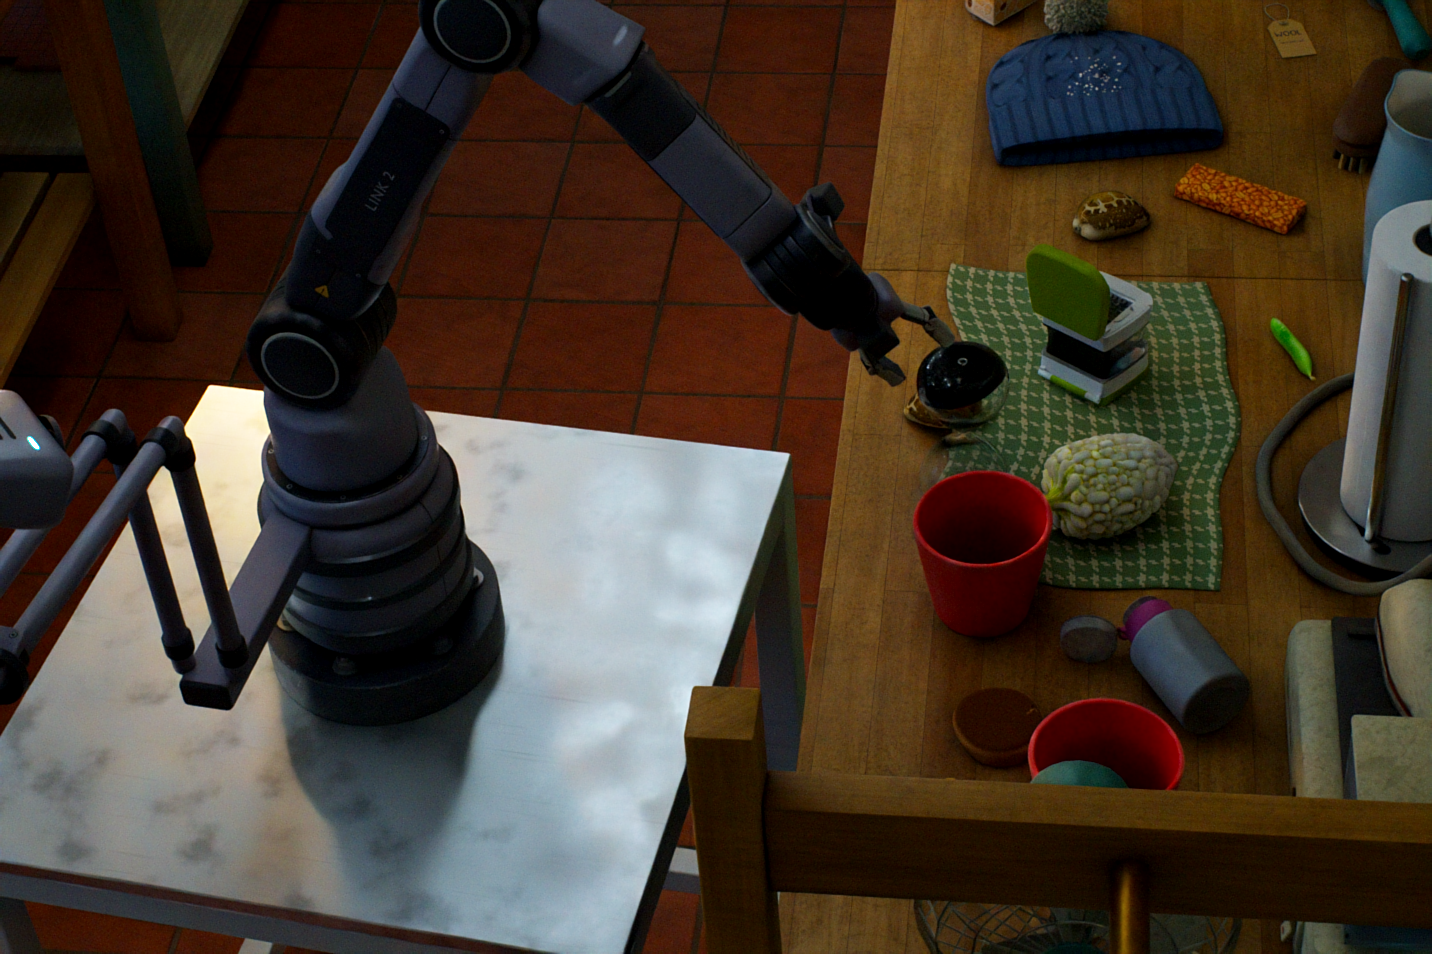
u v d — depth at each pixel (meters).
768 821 1.166
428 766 2.098
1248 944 1.783
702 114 1.753
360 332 1.947
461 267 3.929
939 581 1.982
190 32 4.076
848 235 3.919
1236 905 1.163
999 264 2.373
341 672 2.118
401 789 2.081
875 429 2.214
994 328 2.302
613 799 2.057
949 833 1.155
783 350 3.725
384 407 2.016
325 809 2.071
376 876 2.016
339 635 2.093
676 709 2.125
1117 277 2.346
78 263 4.008
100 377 3.794
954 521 2.038
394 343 3.802
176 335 3.854
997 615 1.994
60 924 3.030
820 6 4.412
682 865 2.758
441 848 2.032
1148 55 2.565
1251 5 2.667
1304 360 2.222
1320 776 1.793
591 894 1.987
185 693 1.921
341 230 1.863
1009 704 1.939
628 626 2.201
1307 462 2.144
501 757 2.100
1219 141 2.474
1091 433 2.189
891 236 2.416
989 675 1.990
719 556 2.257
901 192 2.467
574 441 2.386
